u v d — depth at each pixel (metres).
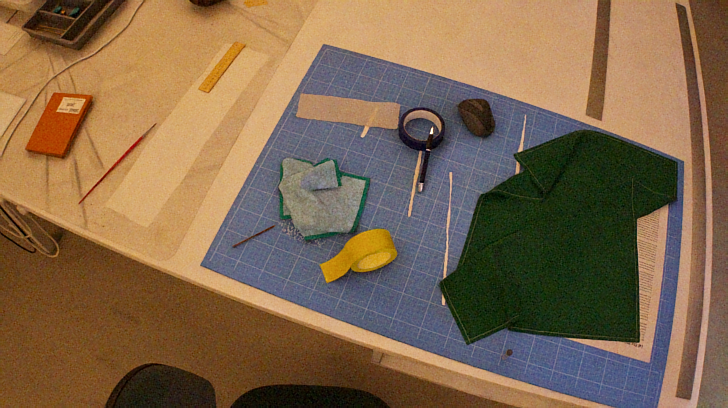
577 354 0.901
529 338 0.920
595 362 0.891
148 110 1.190
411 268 0.993
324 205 1.026
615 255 0.994
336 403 1.169
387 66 1.240
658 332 0.911
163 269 1.004
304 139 1.139
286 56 1.264
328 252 1.011
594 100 1.192
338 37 1.294
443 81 1.217
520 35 1.301
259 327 1.703
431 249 1.011
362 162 1.109
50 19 1.356
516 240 0.999
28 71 1.277
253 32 1.307
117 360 1.637
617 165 1.100
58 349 1.646
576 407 0.873
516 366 0.896
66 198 1.076
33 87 1.245
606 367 0.885
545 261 0.989
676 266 0.978
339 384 1.610
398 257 1.004
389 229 1.033
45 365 1.614
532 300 0.955
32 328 1.679
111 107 1.199
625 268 0.980
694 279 0.961
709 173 1.094
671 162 1.104
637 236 1.015
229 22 1.329
